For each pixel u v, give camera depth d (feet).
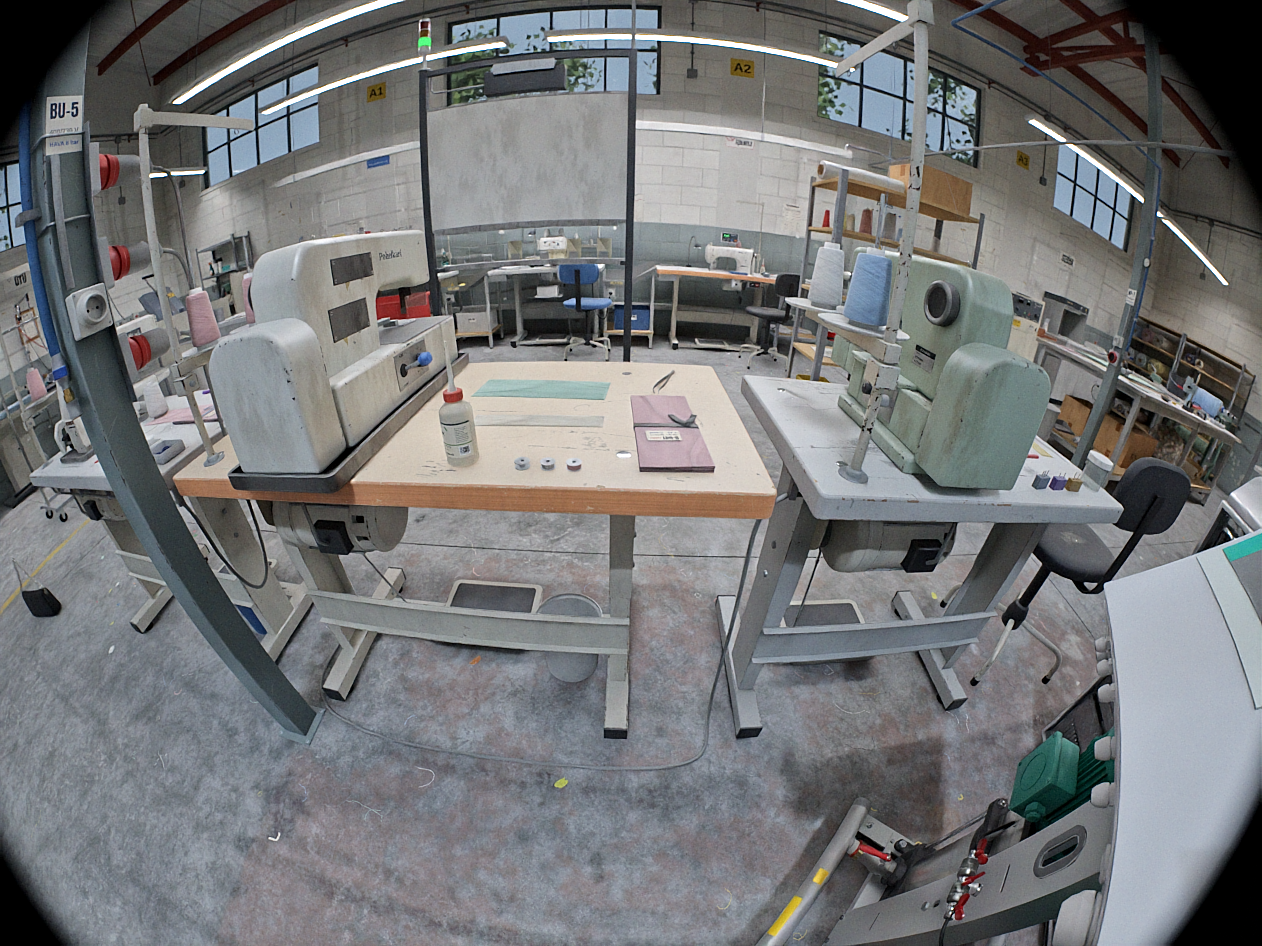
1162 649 0.536
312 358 1.539
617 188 5.812
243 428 1.543
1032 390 1.365
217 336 1.806
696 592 4.664
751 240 12.768
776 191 11.745
